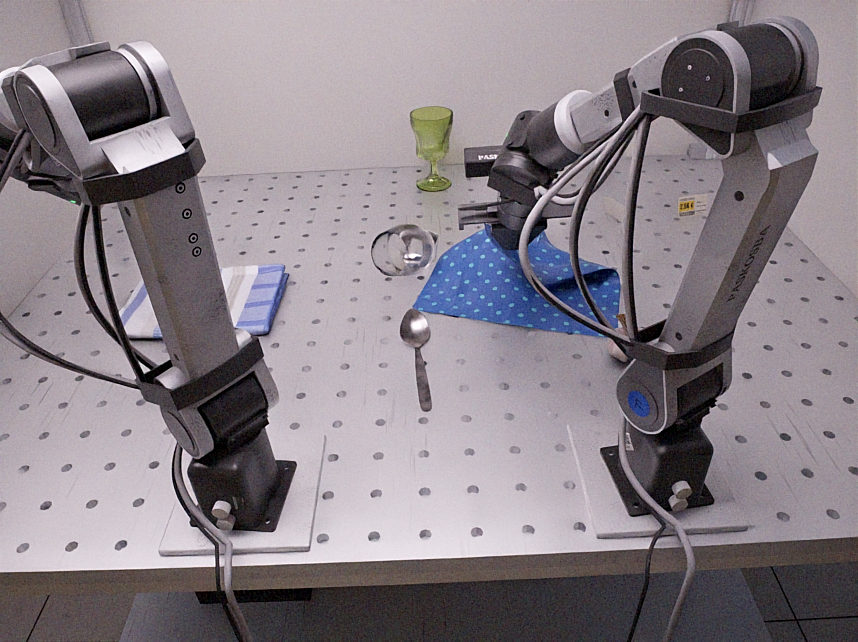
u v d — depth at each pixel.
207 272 0.510
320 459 0.706
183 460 0.724
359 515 0.654
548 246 1.001
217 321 0.538
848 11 0.905
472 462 0.705
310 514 0.647
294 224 1.180
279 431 0.755
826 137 0.975
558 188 0.499
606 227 1.123
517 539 0.624
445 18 1.200
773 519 0.628
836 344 0.841
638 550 0.611
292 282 1.022
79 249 0.497
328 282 1.015
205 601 1.286
